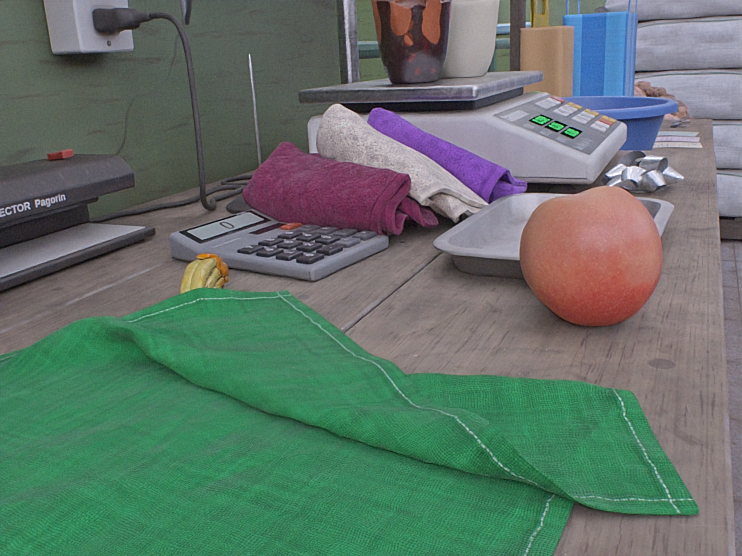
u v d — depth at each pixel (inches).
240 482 10.69
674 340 15.04
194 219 29.22
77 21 27.10
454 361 14.62
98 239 24.40
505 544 9.07
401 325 16.69
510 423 11.89
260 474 10.88
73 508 10.12
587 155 28.24
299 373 13.39
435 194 23.97
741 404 80.43
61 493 10.45
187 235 23.03
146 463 11.19
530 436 11.46
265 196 25.45
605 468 10.52
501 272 19.48
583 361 14.30
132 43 29.74
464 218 26.01
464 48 34.94
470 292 18.67
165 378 14.17
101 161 24.96
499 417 12.09
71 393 13.71
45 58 27.83
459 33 34.69
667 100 53.30
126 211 30.34
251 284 20.36
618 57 70.69
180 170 35.66
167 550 9.30
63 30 27.45
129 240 24.99
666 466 10.53
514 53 85.29
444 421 11.09
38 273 21.58
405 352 15.19
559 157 28.40
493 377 12.98
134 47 32.13
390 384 13.19
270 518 9.84
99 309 18.96
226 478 10.81
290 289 19.74
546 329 15.99
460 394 12.74
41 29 27.55
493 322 16.57
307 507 10.04
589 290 14.73
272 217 25.75
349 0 36.47
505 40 98.79
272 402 12.53
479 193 25.99
